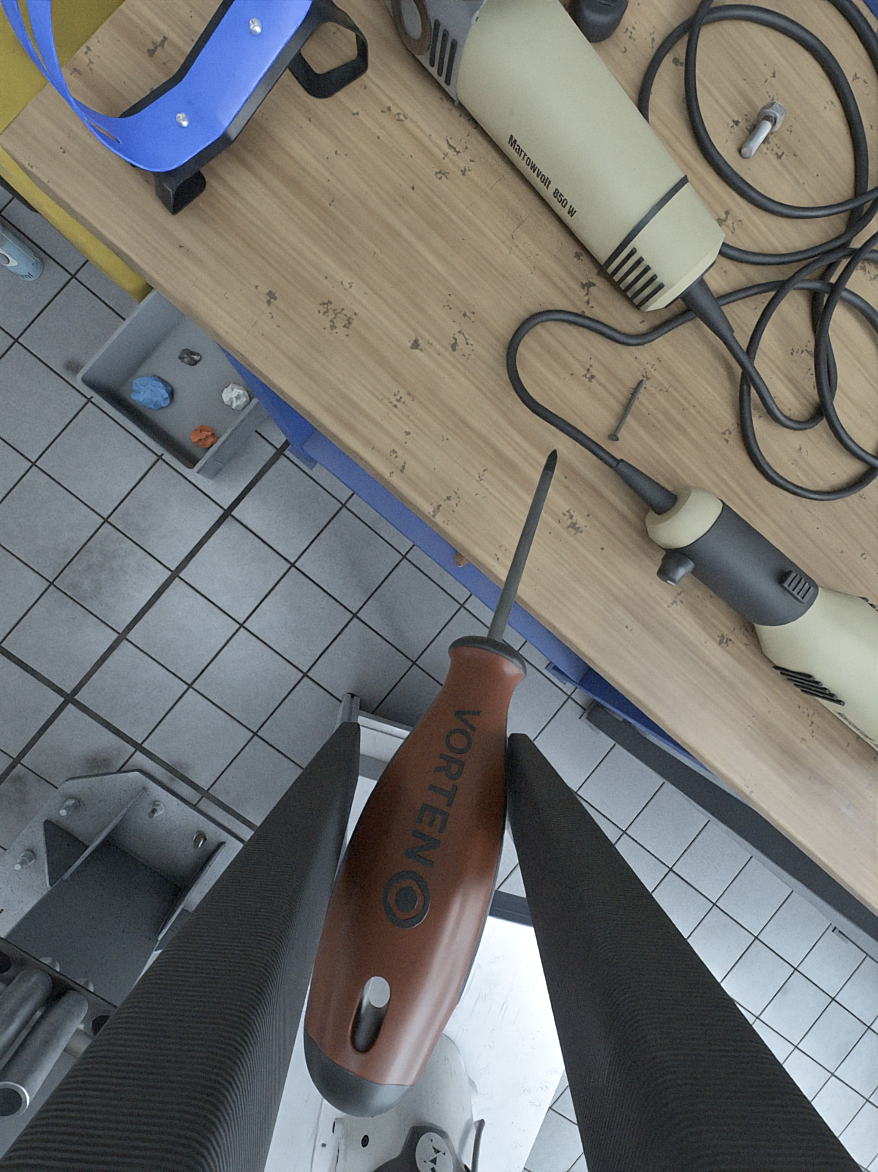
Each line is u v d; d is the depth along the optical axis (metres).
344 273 0.294
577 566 0.328
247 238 0.285
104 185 0.273
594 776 1.238
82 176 0.271
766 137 0.326
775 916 1.348
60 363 1.002
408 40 0.272
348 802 0.081
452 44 0.254
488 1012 0.524
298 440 0.887
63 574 1.032
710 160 0.317
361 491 0.950
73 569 1.034
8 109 0.548
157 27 0.271
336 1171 0.460
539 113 0.256
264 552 1.087
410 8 0.256
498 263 0.307
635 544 0.333
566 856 0.057
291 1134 0.502
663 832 1.278
